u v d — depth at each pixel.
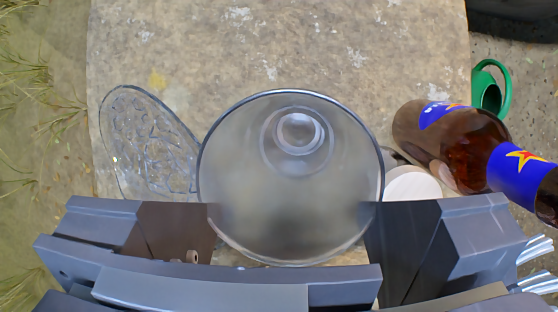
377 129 0.298
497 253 0.056
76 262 0.053
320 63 0.290
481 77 0.777
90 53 0.307
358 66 0.287
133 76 0.309
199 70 0.302
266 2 0.282
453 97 0.283
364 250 0.347
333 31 0.283
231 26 0.290
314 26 0.283
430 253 0.071
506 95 0.655
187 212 0.109
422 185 0.197
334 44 0.285
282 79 0.297
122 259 0.054
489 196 0.069
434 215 0.071
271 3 0.282
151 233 0.077
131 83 0.311
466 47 0.269
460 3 0.259
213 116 0.310
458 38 0.269
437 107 0.210
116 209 0.070
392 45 0.279
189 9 0.289
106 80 0.312
